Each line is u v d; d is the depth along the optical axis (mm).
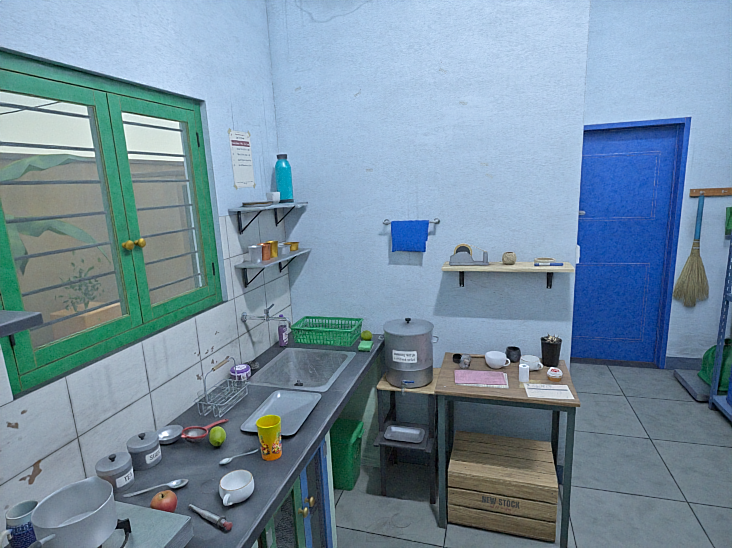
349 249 2551
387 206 2431
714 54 3286
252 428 1644
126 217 1546
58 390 1282
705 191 3468
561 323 2298
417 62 2225
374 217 2466
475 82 2168
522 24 2057
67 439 1312
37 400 1223
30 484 1207
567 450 1943
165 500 1195
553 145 2129
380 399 2338
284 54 2413
